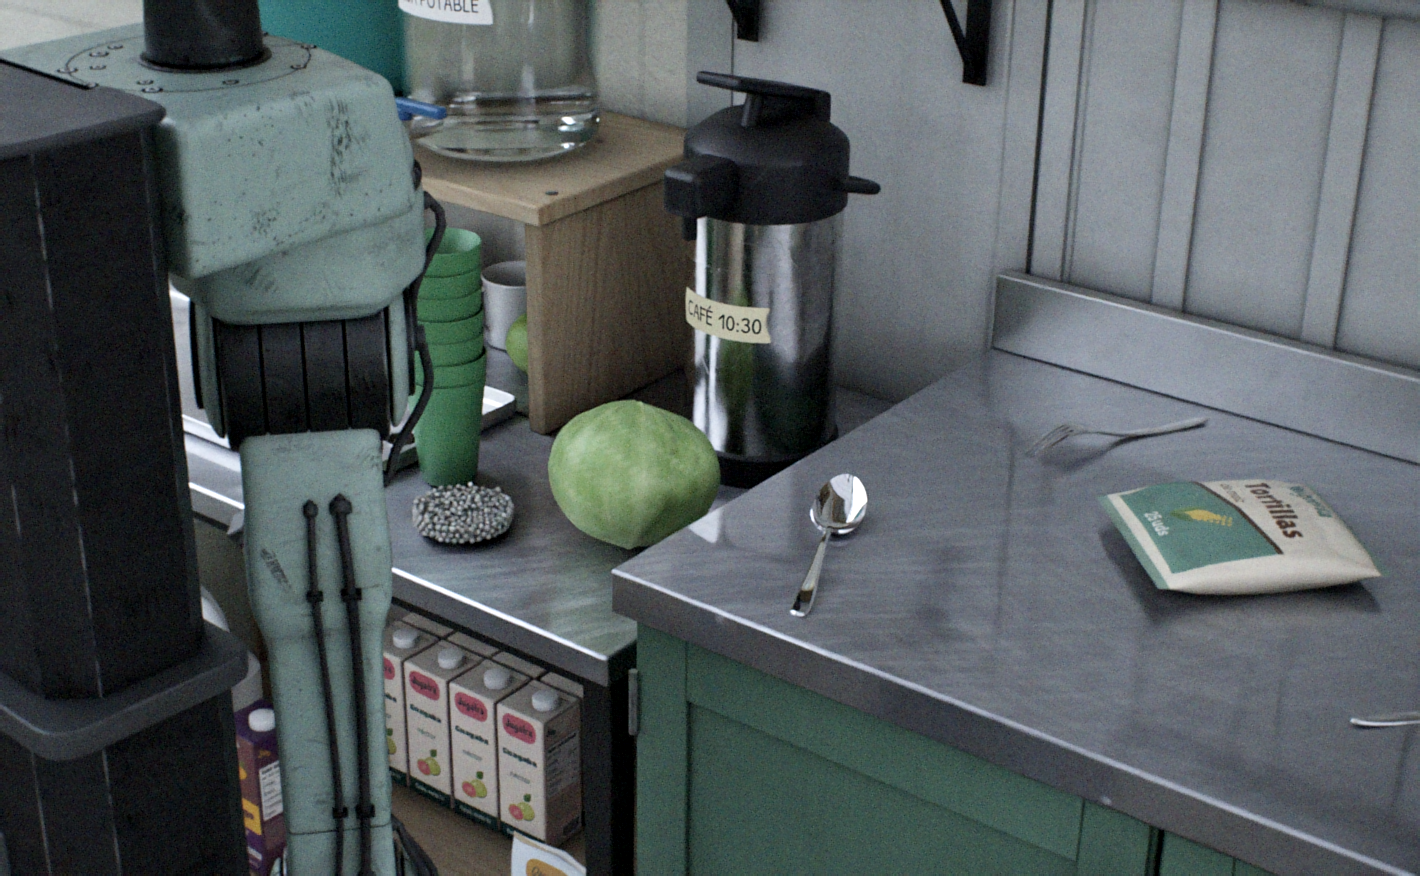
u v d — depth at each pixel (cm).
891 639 154.1
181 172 97.9
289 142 101.8
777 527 170.6
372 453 117.3
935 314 213.8
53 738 98.5
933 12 202.0
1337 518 166.2
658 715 167.9
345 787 126.5
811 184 188.0
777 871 166.3
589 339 212.1
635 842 247.3
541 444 208.5
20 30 295.6
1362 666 151.2
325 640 121.3
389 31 227.2
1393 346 184.2
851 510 171.3
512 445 208.2
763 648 156.1
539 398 209.0
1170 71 188.7
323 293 110.9
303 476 116.9
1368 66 176.5
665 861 173.4
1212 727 143.5
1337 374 185.0
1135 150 193.6
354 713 124.3
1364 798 135.8
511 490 198.9
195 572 105.3
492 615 177.6
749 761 164.0
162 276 97.9
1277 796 135.9
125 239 94.6
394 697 252.1
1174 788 137.1
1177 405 194.5
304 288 110.5
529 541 189.3
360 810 126.8
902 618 157.0
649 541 185.3
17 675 102.2
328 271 110.5
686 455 180.9
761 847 166.5
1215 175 189.4
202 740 105.0
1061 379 199.9
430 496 192.5
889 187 212.1
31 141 89.5
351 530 118.2
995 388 197.7
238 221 100.9
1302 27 179.7
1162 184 193.0
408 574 183.3
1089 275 201.0
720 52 219.3
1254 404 191.0
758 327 193.0
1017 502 175.4
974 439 187.0
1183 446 186.1
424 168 209.8
